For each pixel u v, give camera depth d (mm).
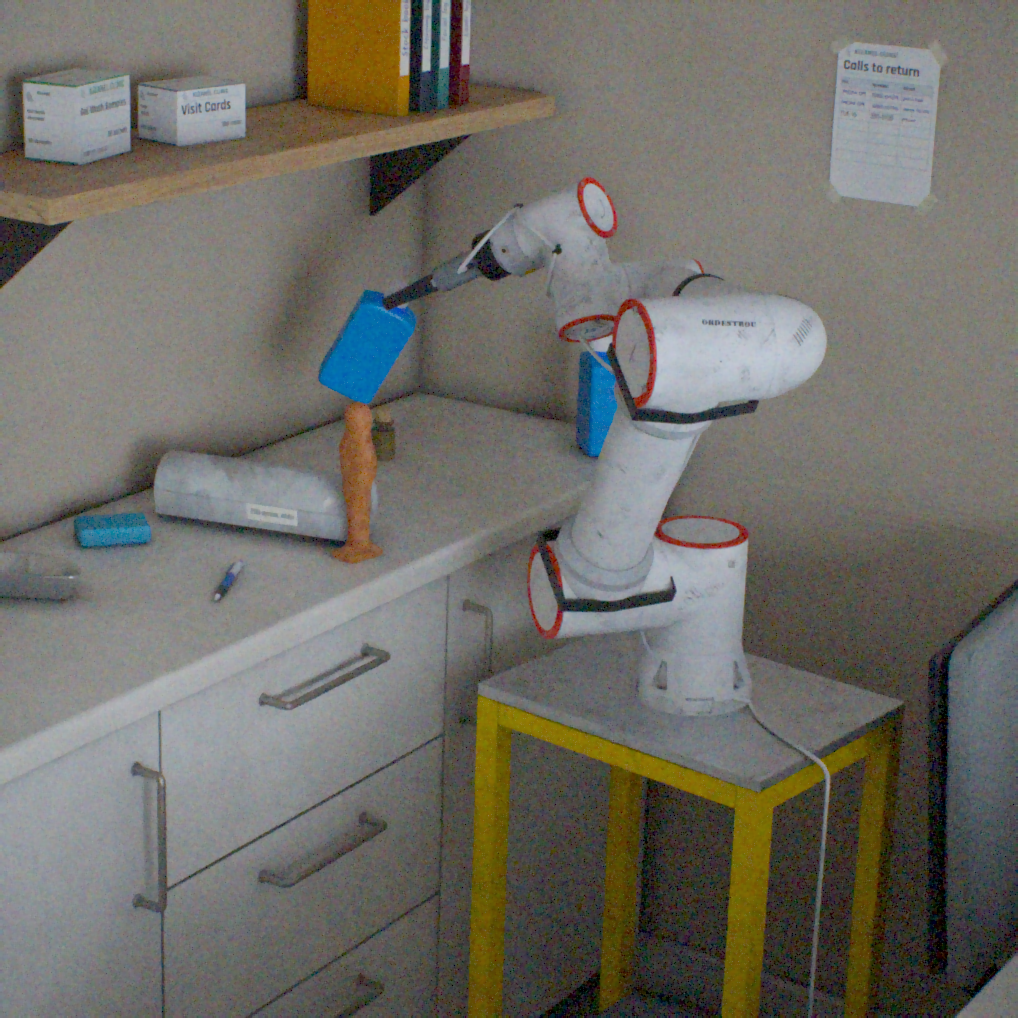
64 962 2611
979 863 2815
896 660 3448
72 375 3121
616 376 2619
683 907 3760
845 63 3271
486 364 3720
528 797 3408
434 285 3051
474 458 3449
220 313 3351
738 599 2931
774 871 3650
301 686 2886
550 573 2862
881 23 3230
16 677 2627
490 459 3446
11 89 2931
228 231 3331
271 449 3461
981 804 2797
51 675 2635
